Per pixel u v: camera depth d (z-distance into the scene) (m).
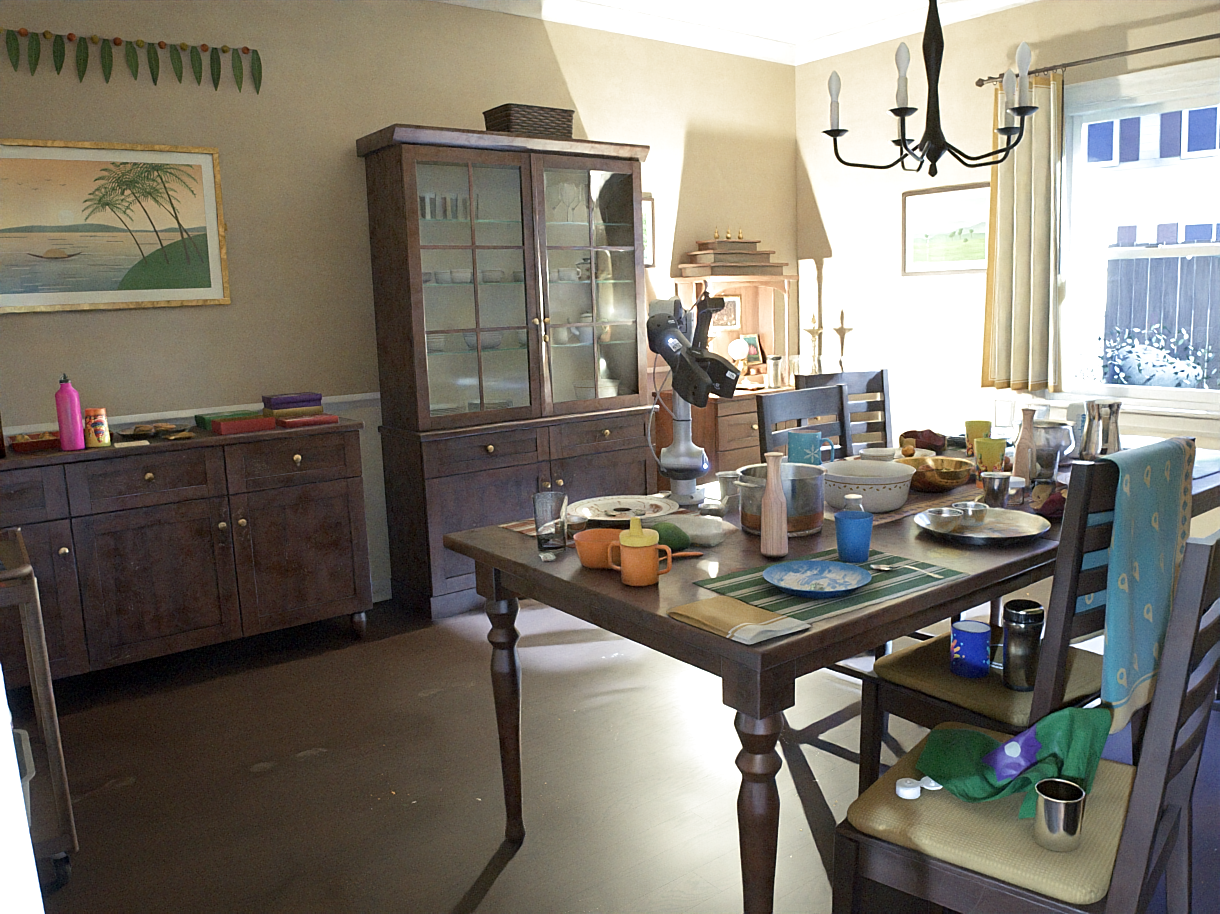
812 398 3.134
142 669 3.428
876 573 1.740
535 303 4.070
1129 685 1.715
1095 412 2.557
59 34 3.212
